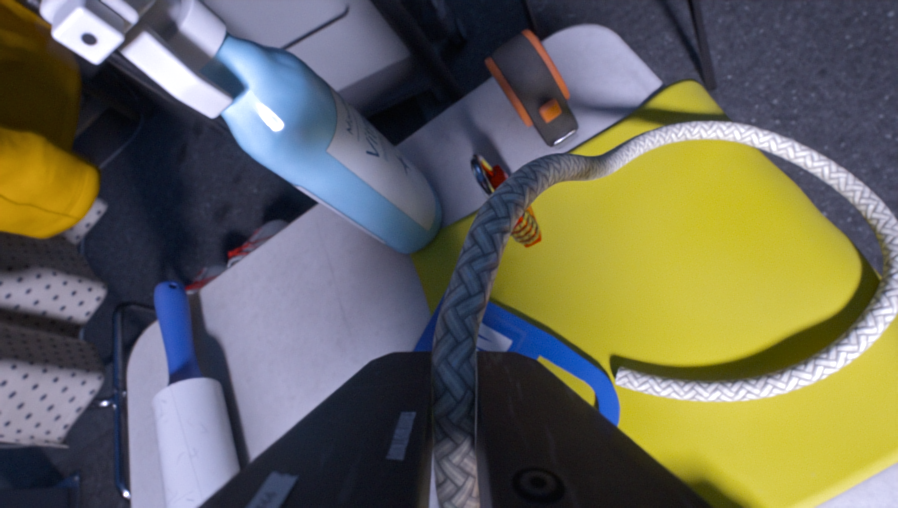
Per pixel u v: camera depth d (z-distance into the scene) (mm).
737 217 291
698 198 307
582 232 335
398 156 351
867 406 238
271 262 464
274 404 406
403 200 340
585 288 321
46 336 813
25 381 713
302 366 406
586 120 363
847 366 246
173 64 203
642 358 292
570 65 386
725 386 258
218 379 444
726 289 284
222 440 383
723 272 287
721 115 325
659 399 280
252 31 1159
